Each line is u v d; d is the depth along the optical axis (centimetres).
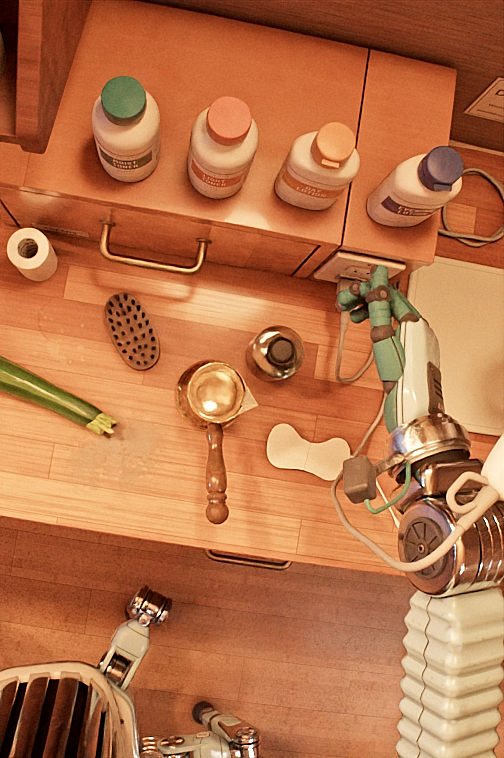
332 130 58.8
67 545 158.6
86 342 87.0
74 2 48.6
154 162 68.0
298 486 88.4
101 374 86.9
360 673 163.1
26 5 40.5
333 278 83.9
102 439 86.4
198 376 79.5
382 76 73.7
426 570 51.0
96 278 87.7
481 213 93.3
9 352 86.0
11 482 84.9
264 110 72.1
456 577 49.0
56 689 125.5
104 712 126.3
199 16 72.2
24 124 45.2
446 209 92.8
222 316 88.9
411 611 53.7
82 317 87.2
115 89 57.3
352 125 73.0
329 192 65.7
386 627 164.4
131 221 76.0
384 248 72.3
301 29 73.4
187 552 161.1
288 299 89.9
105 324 87.4
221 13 72.8
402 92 73.8
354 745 161.7
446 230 92.4
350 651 163.2
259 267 87.5
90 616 158.0
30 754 104.5
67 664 127.9
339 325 90.3
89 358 86.9
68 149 69.9
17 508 84.8
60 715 114.7
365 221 72.3
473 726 50.6
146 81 71.1
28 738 108.4
